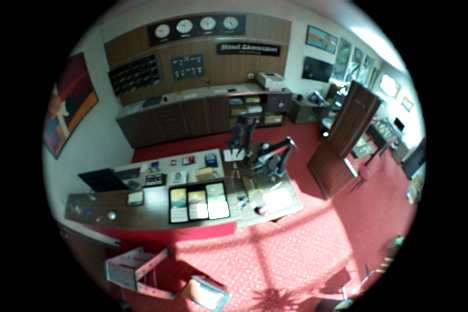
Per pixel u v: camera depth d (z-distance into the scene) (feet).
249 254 4.495
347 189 6.220
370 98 2.740
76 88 2.358
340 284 2.707
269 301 2.942
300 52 6.746
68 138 2.260
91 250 2.171
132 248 4.059
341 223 4.937
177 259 4.164
